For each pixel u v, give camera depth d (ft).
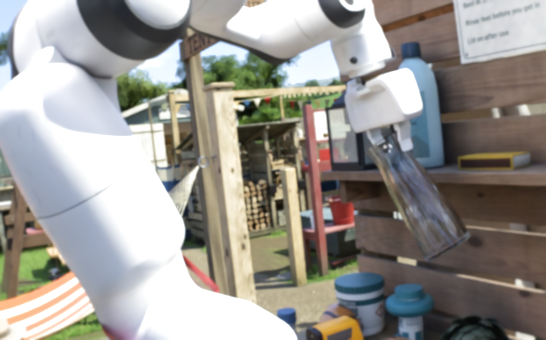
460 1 3.044
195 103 8.814
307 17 2.291
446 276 3.462
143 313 1.531
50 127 1.179
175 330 1.410
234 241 7.754
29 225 25.533
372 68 2.546
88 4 1.163
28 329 6.574
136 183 1.311
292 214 14.495
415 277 3.740
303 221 18.849
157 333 1.458
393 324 3.820
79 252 1.279
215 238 8.991
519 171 2.462
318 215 15.052
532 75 2.694
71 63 1.331
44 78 1.197
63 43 1.277
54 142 1.184
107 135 1.264
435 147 3.138
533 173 2.334
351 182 3.856
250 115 124.203
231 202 7.733
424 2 3.327
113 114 1.317
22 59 1.399
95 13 1.166
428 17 3.678
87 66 1.331
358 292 3.633
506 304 3.023
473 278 3.277
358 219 4.268
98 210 1.244
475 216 3.184
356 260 16.560
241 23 2.300
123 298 1.433
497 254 3.054
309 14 2.278
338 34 2.365
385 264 4.030
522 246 2.883
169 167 23.387
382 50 2.527
